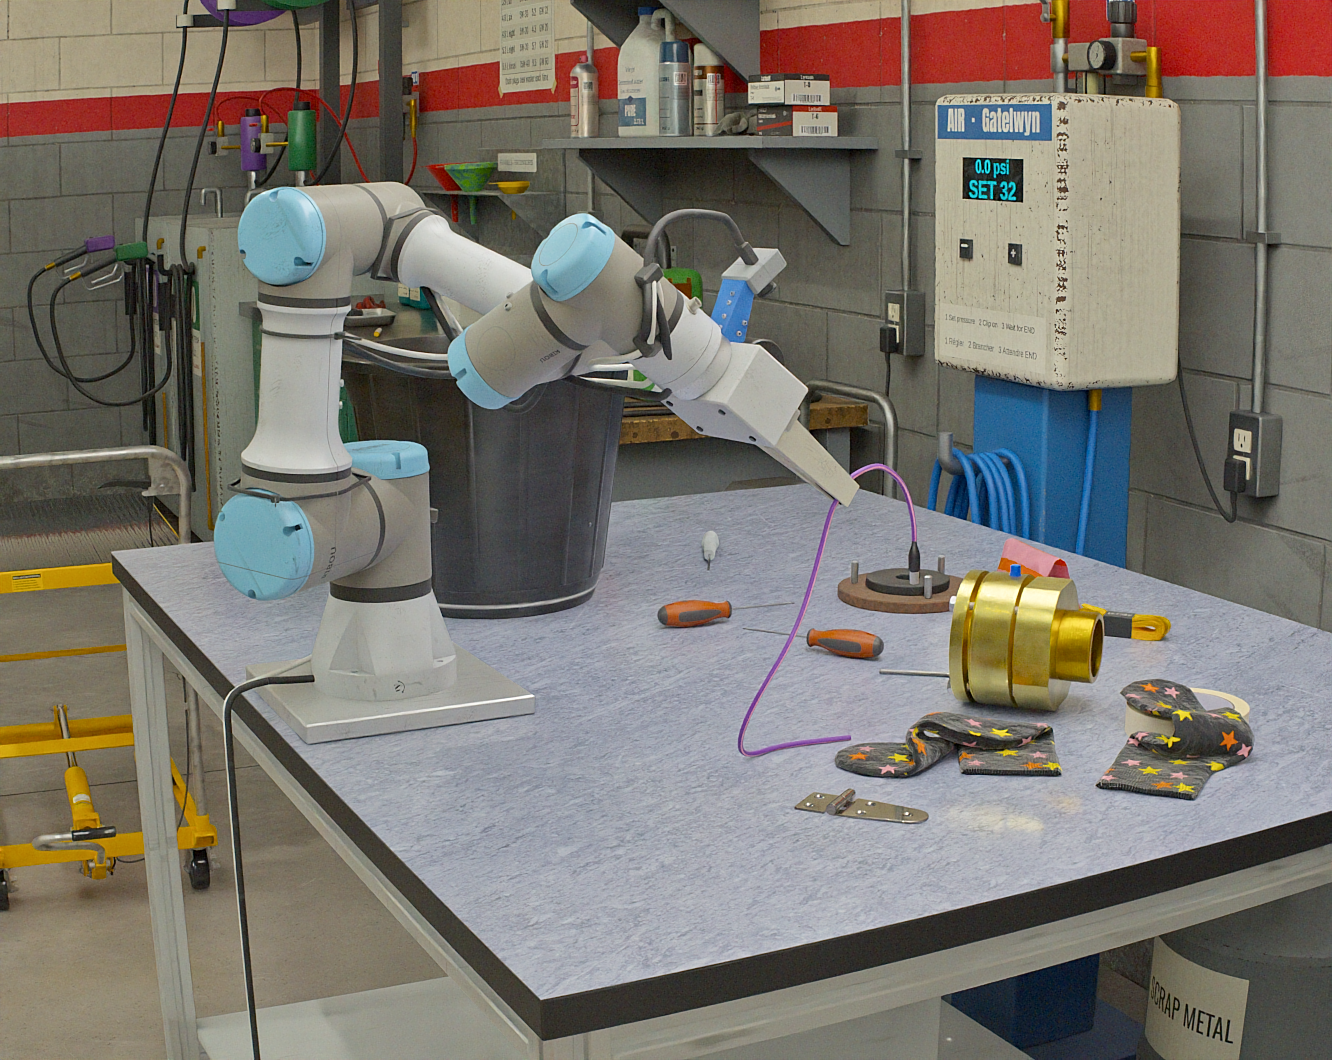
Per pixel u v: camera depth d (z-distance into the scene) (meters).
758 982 1.135
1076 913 1.243
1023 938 1.238
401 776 1.460
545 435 1.893
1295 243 2.544
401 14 5.765
